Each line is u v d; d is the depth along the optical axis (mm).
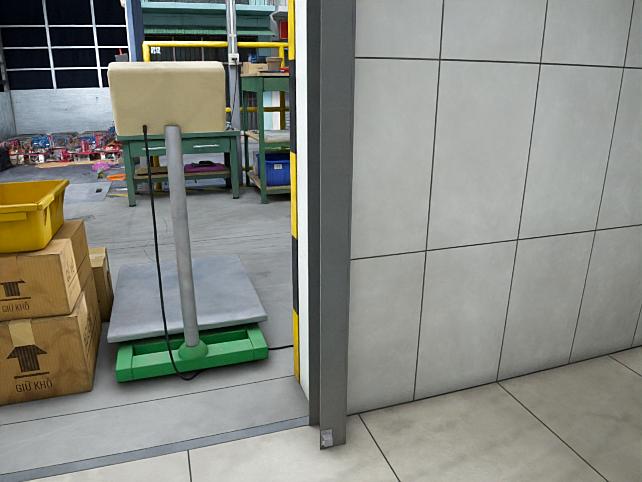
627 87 1095
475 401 1181
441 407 1161
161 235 2444
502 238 1114
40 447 1017
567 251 1194
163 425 1096
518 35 964
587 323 1304
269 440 1054
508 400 1183
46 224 1135
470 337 1179
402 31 887
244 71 3277
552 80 1023
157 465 978
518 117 1025
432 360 1163
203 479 945
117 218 2744
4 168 4256
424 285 1084
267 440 1054
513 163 1058
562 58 1014
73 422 1098
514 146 1045
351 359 1085
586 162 1124
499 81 983
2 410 1130
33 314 1123
